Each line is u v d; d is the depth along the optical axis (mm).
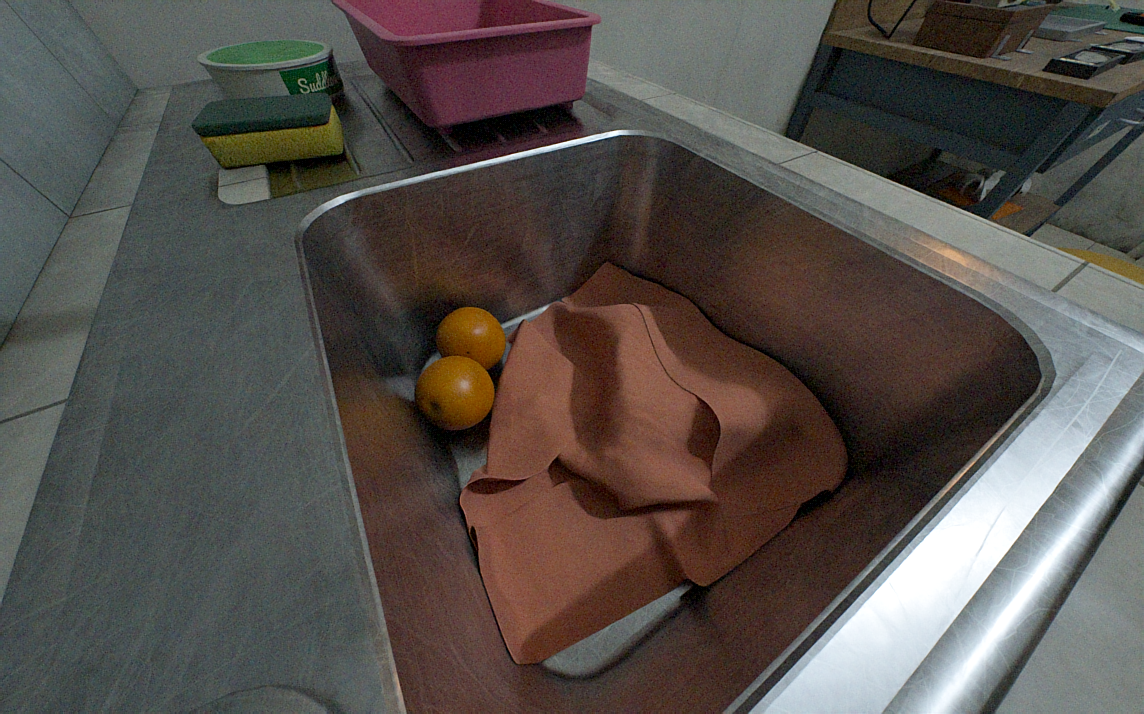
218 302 198
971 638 107
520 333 403
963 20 799
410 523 172
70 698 97
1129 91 691
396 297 344
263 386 163
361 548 124
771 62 956
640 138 368
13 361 174
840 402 307
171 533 124
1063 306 200
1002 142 814
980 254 238
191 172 297
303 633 107
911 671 103
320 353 179
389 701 99
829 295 281
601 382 366
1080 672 105
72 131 300
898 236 246
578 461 299
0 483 137
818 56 1011
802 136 1239
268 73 372
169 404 157
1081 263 234
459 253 355
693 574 262
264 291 205
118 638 105
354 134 368
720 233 347
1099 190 1769
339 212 276
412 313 366
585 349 402
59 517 125
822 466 292
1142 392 164
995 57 800
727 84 929
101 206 268
